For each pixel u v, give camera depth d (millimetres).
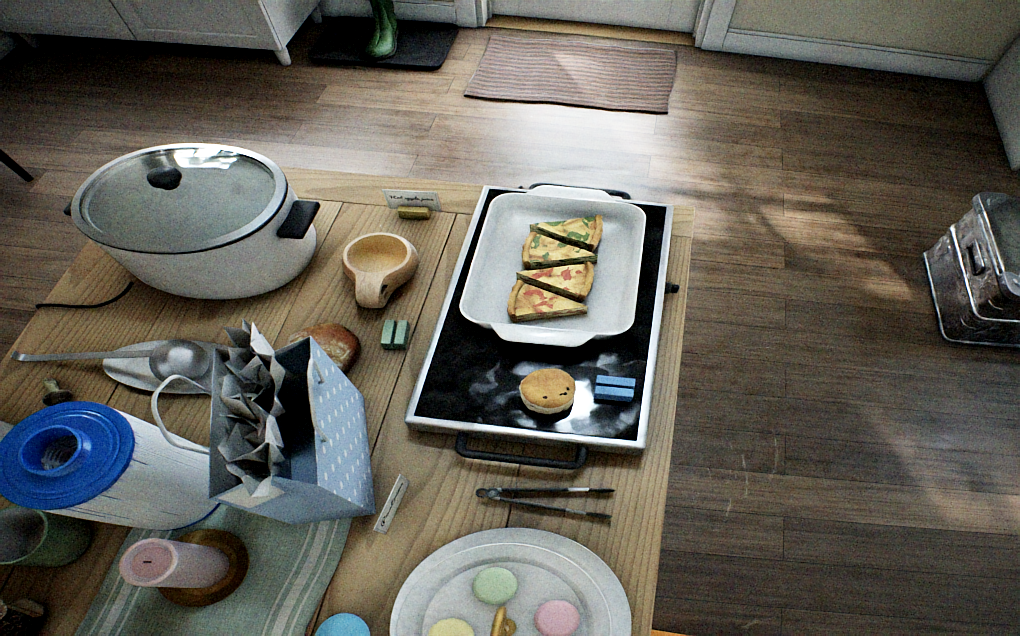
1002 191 2266
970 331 1819
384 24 2471
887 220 2154
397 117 2323
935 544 1554
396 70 2476
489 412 875
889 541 1555
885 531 1569
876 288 1992
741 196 2180
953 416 1756
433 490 872
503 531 830
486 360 919
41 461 647
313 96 2371
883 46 2530
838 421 1734
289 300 1030
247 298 1028
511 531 831
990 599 1482
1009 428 1742
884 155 2336
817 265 2031
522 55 2552
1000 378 1831
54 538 735
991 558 1538
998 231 1704
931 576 1509
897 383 1807
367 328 1009
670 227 1080
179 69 2435
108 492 636
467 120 2328
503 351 929
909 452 1691
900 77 2613
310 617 770
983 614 1462
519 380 904
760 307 1931
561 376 866
